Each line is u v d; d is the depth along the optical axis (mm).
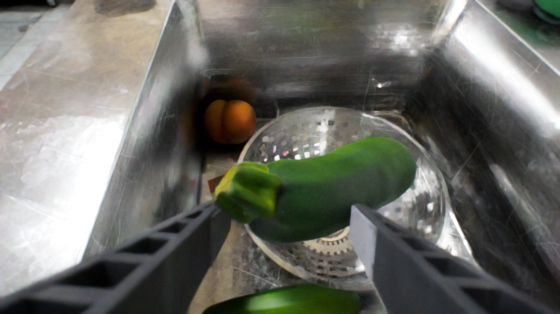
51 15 2012
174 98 351
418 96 528
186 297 73
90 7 349
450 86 440
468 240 415
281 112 562
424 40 460
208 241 92
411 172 204
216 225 98
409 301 66
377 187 155
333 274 356
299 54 465
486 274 60
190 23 407
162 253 60
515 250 337
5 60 1667
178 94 368
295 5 404
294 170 107
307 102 546
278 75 494
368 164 157
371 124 430
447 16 425
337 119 443
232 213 98
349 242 414
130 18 333
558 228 287
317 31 436
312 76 500
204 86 492
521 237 329
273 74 491
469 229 412
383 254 84
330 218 113
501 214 355
